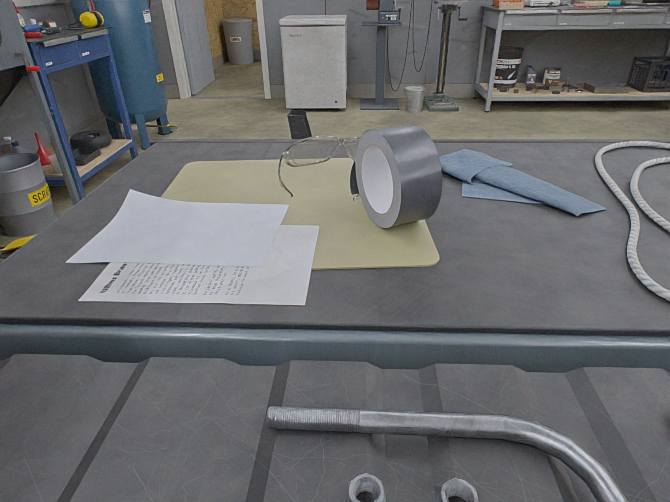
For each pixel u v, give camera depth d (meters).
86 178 2.767
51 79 3.242
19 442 0.290
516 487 0.260
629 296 0.412
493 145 0.784
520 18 4.007
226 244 0.496
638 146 0.769
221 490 0.268
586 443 0.291
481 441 0.286
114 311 0.403
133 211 0.571
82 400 0.327
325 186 0.634
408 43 4.729
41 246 0.505
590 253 0.476
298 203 0.587
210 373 0.338
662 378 0.328
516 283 0.432
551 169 0.684
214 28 6.729
